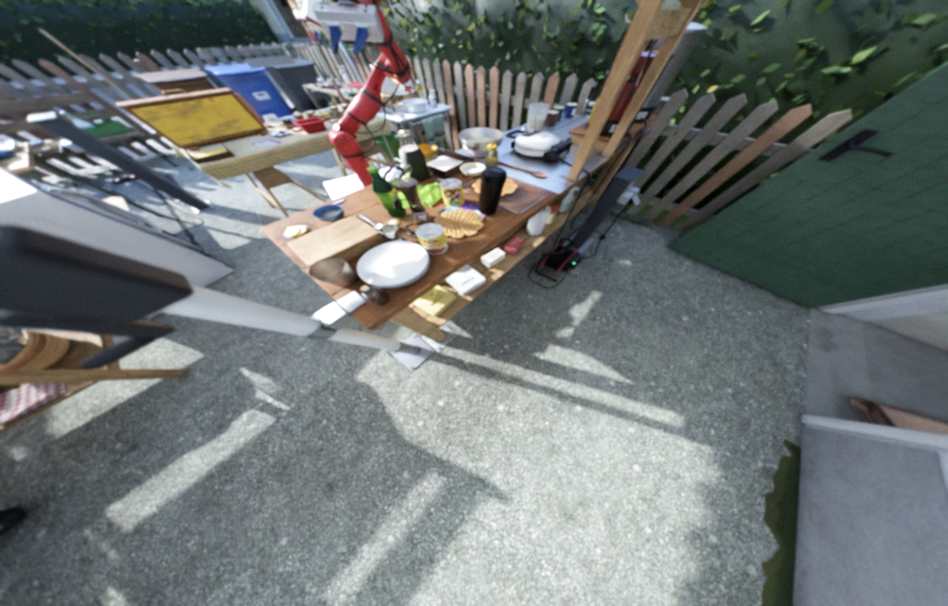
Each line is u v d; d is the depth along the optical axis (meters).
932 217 0.895
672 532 0.812
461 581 0.743
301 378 1.152
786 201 1.140
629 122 0.932
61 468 0.928
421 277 0.611
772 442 0.979
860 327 1.330
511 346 1.259
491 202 0.716
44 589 0.735
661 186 1.658
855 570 0.674
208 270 1.503
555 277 1.581
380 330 1.323
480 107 2.054
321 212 0.758
